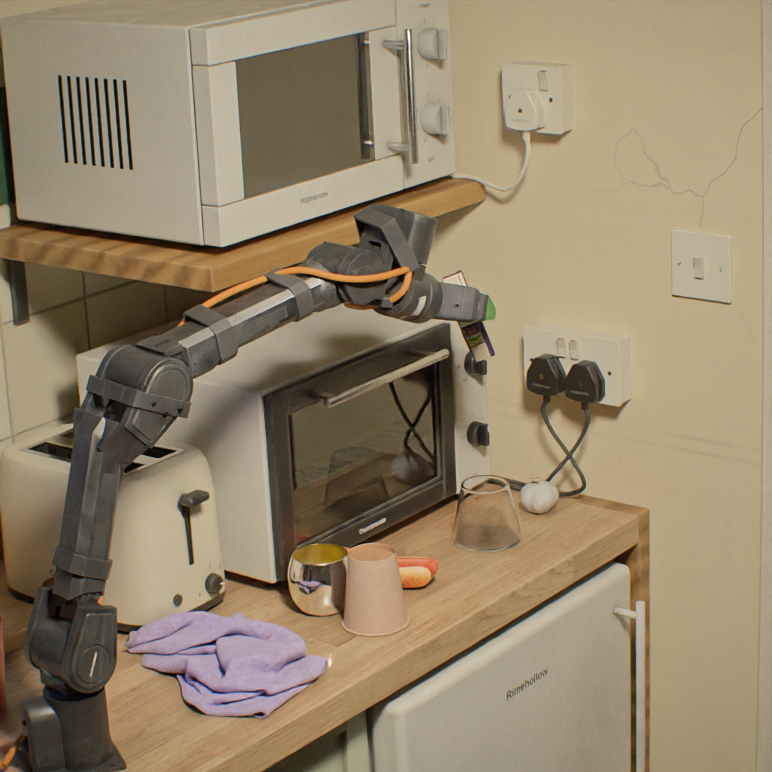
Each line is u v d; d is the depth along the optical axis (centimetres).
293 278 215.7
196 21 234.3
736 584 265.1
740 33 243.5
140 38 235.7
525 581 249.3
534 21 261.7
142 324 283.2
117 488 203.6
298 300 214.4
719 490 263.0
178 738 213.6
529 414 279.3
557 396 275.5
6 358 264.2
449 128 261.9
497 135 270.2
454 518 270.7
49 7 260.6
